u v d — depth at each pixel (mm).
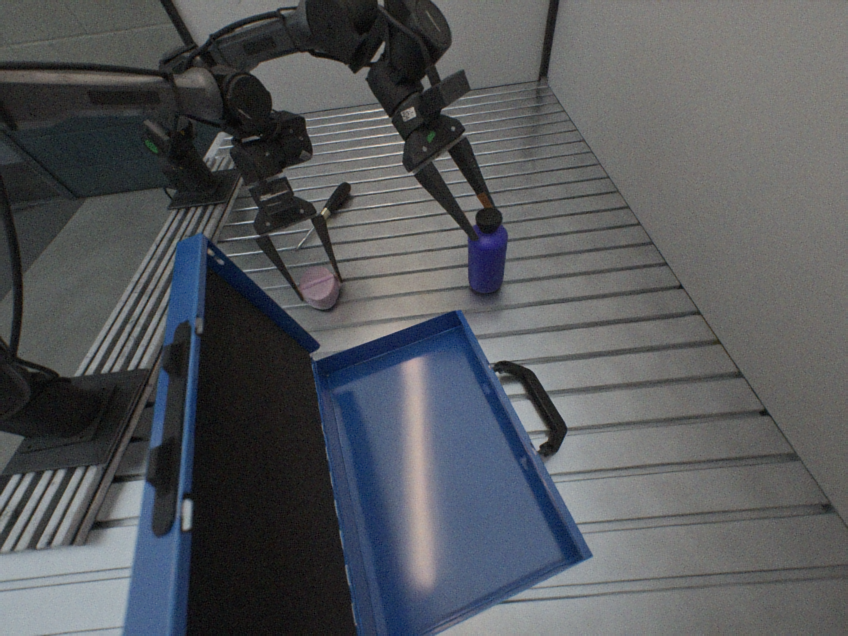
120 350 567
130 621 144
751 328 450
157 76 377
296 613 236
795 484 394
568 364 506
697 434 434
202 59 503
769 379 434
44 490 446
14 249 331
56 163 2166
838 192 340
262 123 474
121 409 493
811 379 385
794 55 365
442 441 457
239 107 443
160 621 142
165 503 166
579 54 827
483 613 355
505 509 405
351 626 291
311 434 369
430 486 427
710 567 359
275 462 285
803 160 367
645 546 374
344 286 640
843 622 328
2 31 1657
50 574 414
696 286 537
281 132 512
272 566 232
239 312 332
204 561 186
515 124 926
